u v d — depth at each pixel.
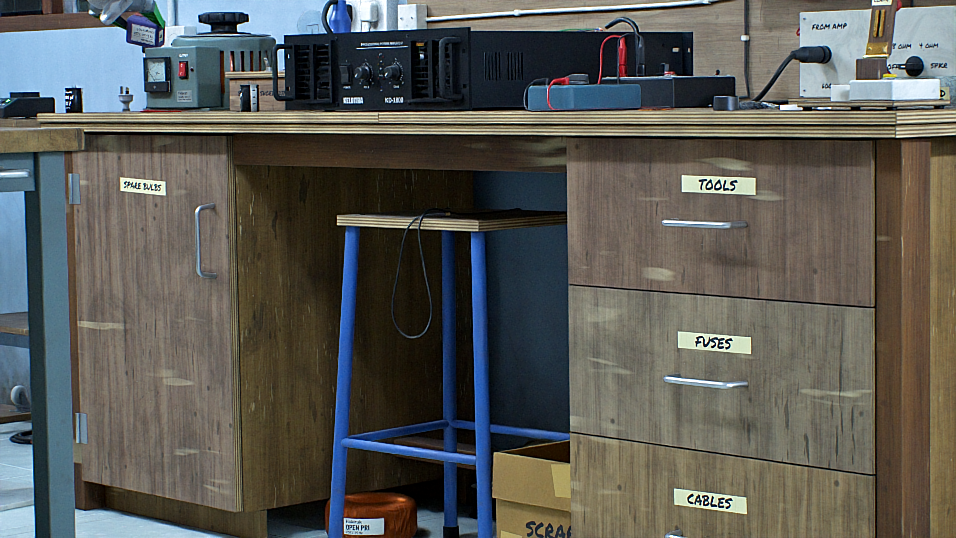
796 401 3.324
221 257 4.343
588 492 3.655
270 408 4.411
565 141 3.661
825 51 3.727
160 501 4.652
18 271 6.268
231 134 4.327
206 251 4.378
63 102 6.043
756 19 4.247
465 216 4.032
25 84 6.175
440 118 3.800
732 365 3.411
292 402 4.447
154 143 4.481
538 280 4.753
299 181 4.431
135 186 4.539
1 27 6.289
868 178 3.201
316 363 4.484
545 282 4.738
